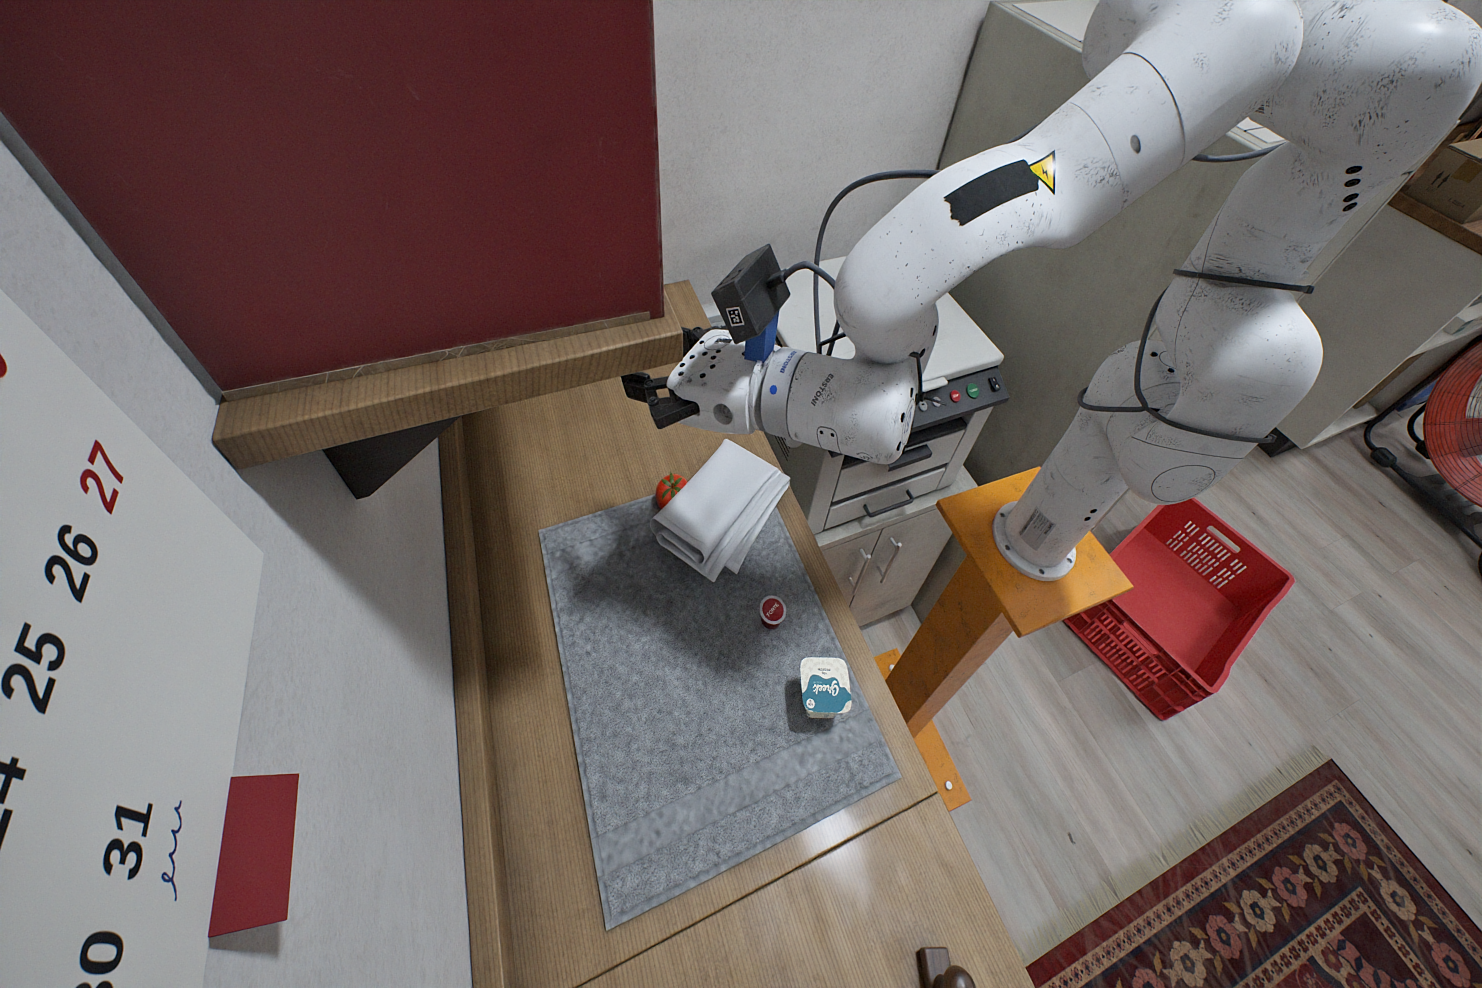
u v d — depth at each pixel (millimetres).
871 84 1120
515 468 918
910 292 399
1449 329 1980
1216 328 493
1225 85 353
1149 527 2045
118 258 267
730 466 886
